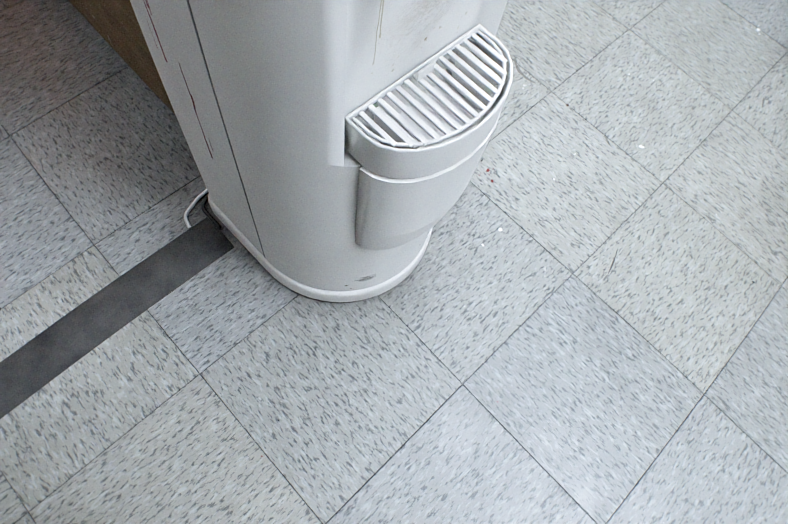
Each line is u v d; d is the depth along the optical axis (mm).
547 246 1029
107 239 949
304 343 909
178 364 876
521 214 1052
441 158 532
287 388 877
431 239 1011
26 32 1115
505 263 1006
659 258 1042
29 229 942
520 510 837
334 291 901
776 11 1377
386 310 946
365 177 559
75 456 806
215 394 863
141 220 970
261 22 399
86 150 1016
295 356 898
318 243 729
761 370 969
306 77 439
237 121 544
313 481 826
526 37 1243
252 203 720
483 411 893
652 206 1089
